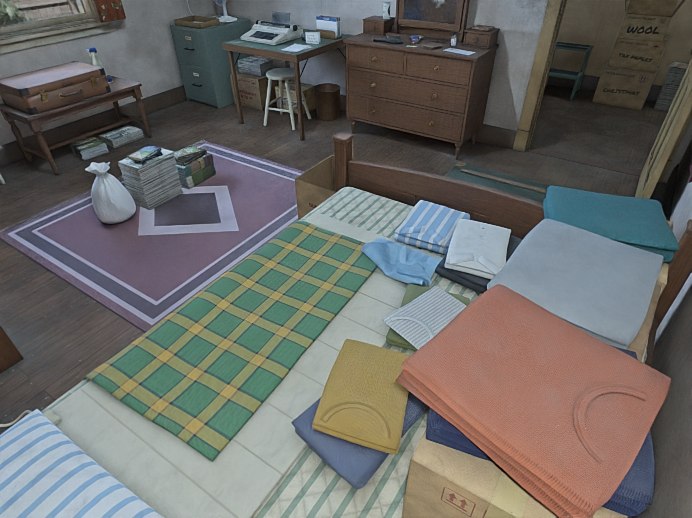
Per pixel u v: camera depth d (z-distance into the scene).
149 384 1.172
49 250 2.592
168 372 1.203
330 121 4.160
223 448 1.033
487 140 3.710
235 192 3.108
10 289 2.331
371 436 0.974
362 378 1.093
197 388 1.159
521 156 3.522
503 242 1.556
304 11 4.058
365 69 3.495
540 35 3.102
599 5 4.354
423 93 3.329
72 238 2.686
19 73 3.383
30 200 3.062
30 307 2.222
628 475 0.651
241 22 4.343
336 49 4.078
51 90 3.127
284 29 3.672
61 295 2.290
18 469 0.895
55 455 0.922
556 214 1.293
